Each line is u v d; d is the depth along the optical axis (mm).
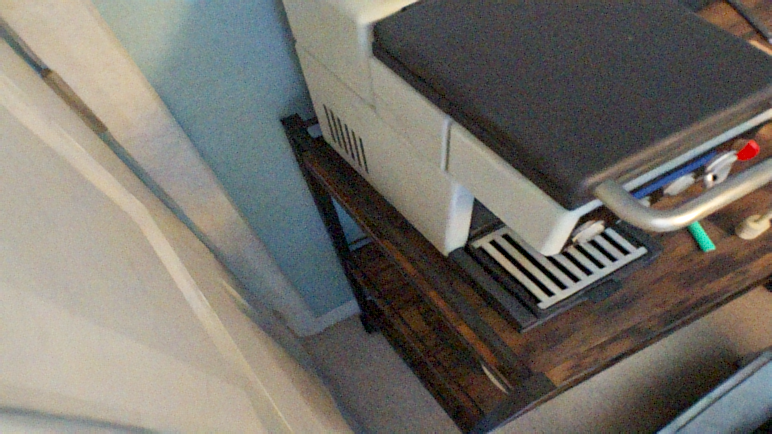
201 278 532
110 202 396
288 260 1030
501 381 538
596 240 538
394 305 972
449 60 339
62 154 405
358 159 587
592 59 333
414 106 383
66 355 178
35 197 243
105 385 195
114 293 251
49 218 241
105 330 209
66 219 264
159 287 348
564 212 320
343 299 1353
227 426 308
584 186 291
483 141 340
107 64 493
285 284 1078
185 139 620
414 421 1306
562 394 1319
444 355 921
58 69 483
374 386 1354
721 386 1178
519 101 319
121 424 191
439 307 567
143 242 405
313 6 412
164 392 241
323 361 1393
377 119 461
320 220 956
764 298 1413
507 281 521
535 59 336
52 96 465
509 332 545
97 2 458
